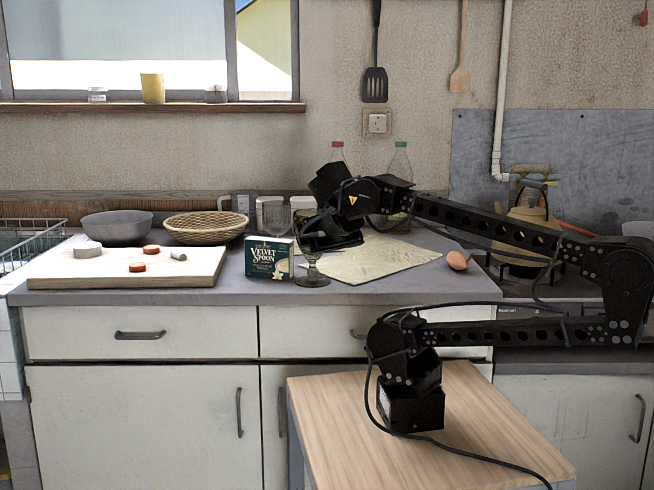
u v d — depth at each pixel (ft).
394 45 5.362
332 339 4.088
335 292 3.939
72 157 5.603
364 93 5.309
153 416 4.237
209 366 4.133
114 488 4.403
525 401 4.320
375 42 5.228
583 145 5.628
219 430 4.277
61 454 4.315
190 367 4.133
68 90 5.561
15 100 5.529
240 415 4.126
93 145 5.575
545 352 4.347
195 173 5.662
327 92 5.469
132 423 4.251
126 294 3.914
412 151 5.633
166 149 5.595
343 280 4.138
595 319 2.533
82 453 4.315
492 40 5.362
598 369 4.190
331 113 5.523
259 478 4.396
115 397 4.190
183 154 5.610
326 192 3.210
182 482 4.396
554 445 4.428
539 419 4.364
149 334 4.059
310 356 4.122
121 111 5.237
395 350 3.092
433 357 3.247
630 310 2.315
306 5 5.257
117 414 4.229
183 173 5.661
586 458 4.464
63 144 5.568
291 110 5.255
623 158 5.668
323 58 5.385
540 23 5.325
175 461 4.345
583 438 4.415
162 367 4.130
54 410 4.213
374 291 3.954
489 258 4.945
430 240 5.284
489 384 3.665
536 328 2.665
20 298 3.910
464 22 5.172
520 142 5.612
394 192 2.927
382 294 3.938
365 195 2.994
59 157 5.602
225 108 5.242
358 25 5.310
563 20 5.322
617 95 5.512
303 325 4.056
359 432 3.152
